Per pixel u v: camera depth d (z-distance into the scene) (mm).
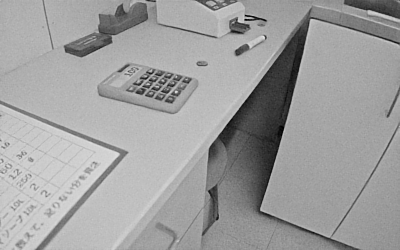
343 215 861
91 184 308
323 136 751
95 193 303
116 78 467
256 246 1025
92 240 257
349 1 901
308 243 1027
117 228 270
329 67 640
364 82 611
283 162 875
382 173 707
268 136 1493
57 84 491
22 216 267
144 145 367
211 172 737
